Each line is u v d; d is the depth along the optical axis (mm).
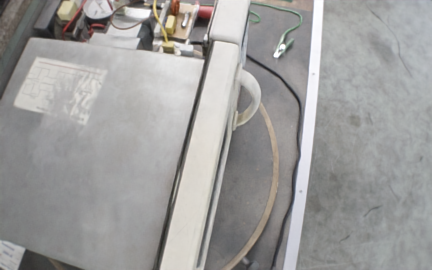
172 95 443
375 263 1449
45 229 381
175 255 359
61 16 515
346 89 1784
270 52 812
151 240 377
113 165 410
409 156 1635
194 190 385
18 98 449
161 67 459
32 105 444
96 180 403
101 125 430
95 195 397
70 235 379
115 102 442
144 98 443
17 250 648
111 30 544
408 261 1442
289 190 689
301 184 693
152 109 437
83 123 431
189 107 436
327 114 1732
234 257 604
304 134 733
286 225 663
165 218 377
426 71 1823
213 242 611
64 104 442
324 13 1979
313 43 820
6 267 633
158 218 386
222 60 447
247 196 641
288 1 877
